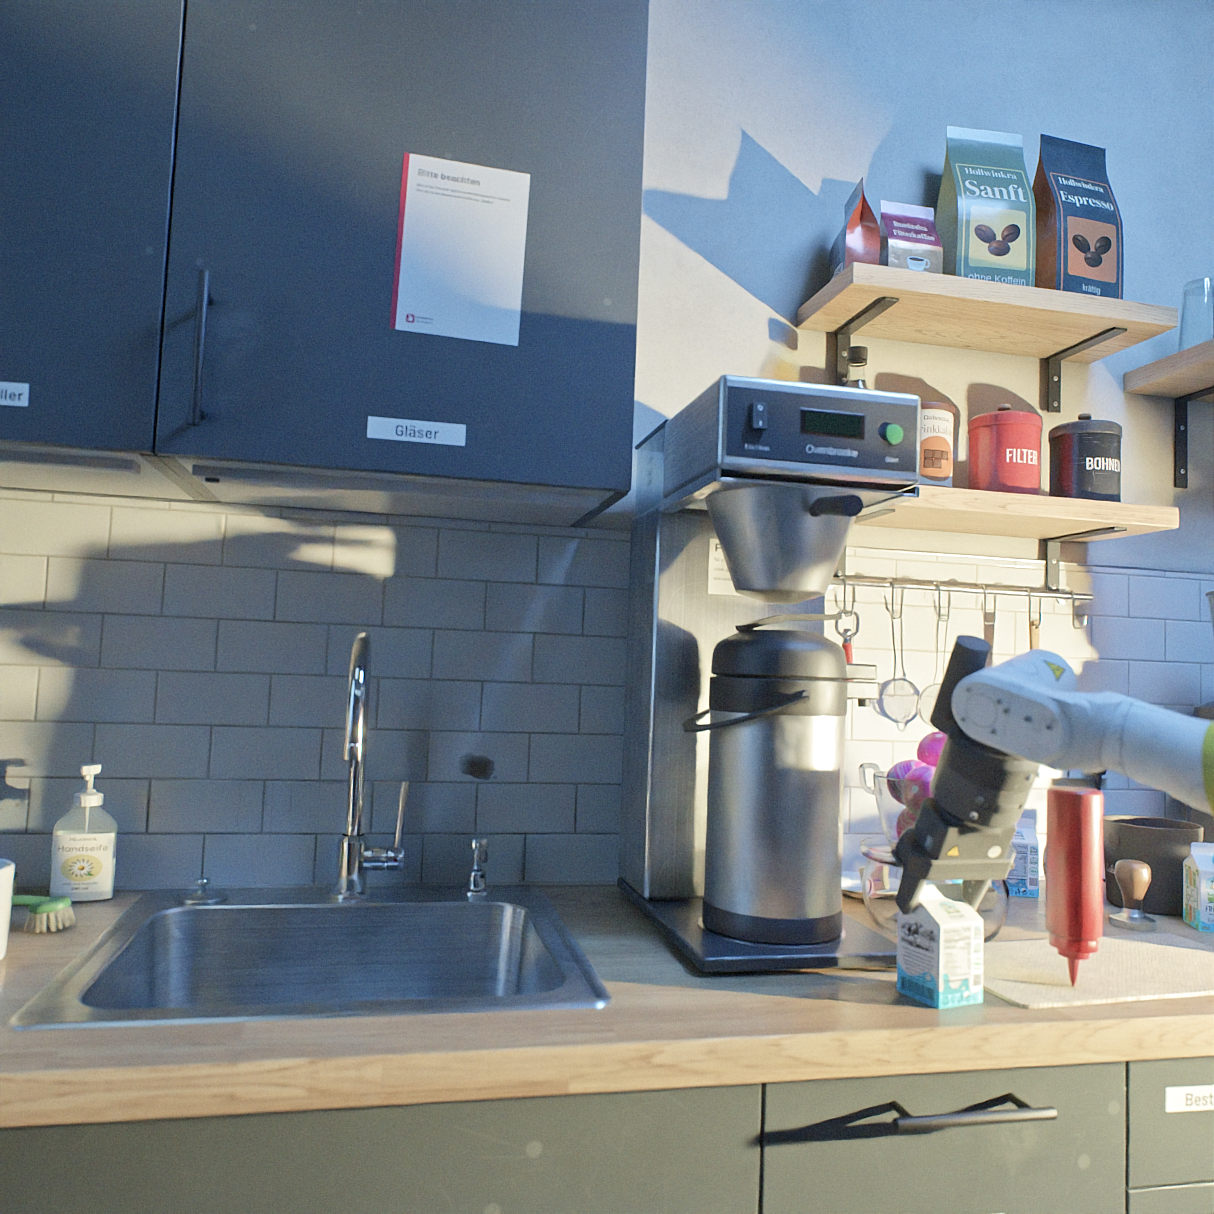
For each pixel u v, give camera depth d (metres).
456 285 1.135
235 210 1.085
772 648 1.118
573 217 1.172
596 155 1.183
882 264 1.562
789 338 1.598
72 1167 0.782
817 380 1.605
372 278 1.114
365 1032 0.849
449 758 1.429
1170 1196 1.003
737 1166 0.903
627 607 1.502
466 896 1.345
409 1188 0.838
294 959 1.255
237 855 1.356
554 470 1.148
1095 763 0.831
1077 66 1.756
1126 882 1.325
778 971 1.068
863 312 1.517
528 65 1.170
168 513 1.362
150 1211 0.792
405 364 1.117
